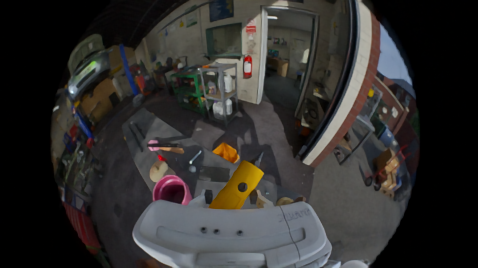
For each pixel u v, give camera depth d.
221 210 0.101
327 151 0.947
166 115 2.134
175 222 0.074
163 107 2.414
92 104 2.029
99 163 1.044
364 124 0.628
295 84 3.355
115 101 3.546
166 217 0.077
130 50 2.905
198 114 2.064
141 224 0.052
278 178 1.170
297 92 2.829
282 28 2.796
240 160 1.361
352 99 0.489
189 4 0.962
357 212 0.572
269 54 3.907
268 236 0.068
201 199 0.128
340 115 0.647
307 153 1.148
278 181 1.145
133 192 0.956
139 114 0.889
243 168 0.143
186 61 2.205
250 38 1.328
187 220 0.081
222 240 0.066
